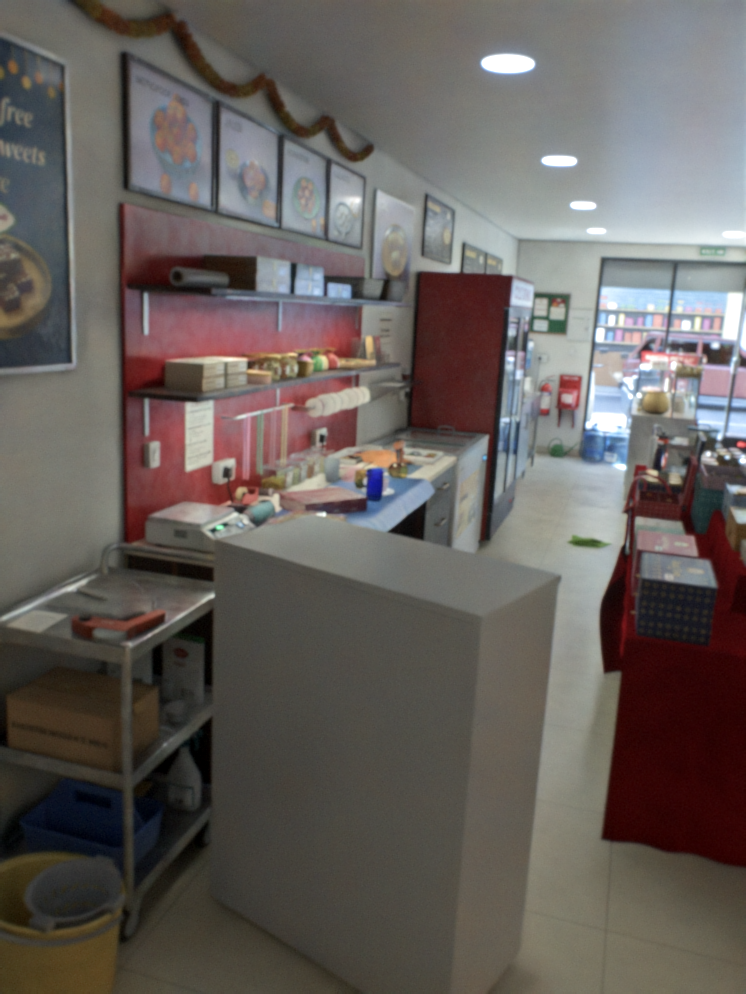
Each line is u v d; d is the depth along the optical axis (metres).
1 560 2.284
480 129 4.282
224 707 2.270
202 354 3.166
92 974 2.016
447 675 1.816
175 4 2.695
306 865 2.170
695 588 2.626
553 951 2.321
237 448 3.541
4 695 2.359
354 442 5.035
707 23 2.603
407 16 2.688
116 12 2.482
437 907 1.929
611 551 6.372
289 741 2.139
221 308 3.267
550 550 6.308
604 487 8.794
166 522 2.808
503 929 2.150
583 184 5.853
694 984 2.232
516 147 4.691
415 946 1.987
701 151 4.524
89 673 2.382
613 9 2.529
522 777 2.075
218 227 3.171
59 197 2.319
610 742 3.488
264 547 2.142
